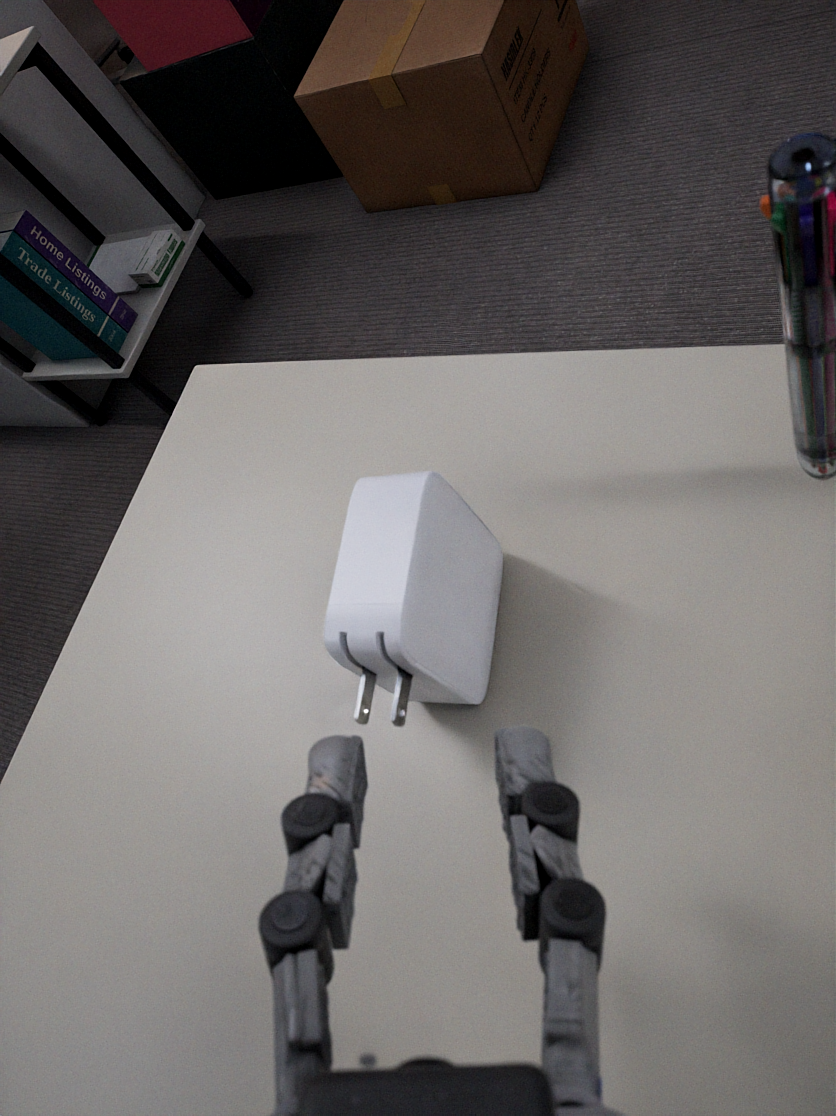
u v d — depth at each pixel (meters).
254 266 1.825
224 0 1.502
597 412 0.329
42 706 0.397
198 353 1.772
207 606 0.378
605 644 0.285
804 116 1.318
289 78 1.653
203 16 1.546
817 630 0.256
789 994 0.218
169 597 0.391
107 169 1.810
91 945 0.324
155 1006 0.299
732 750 0.251
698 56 1.491
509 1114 0.094
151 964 0.308
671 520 0.294
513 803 0.184
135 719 0.366
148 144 1.897
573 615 0.295
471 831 0.276
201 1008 0.291
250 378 0.438
